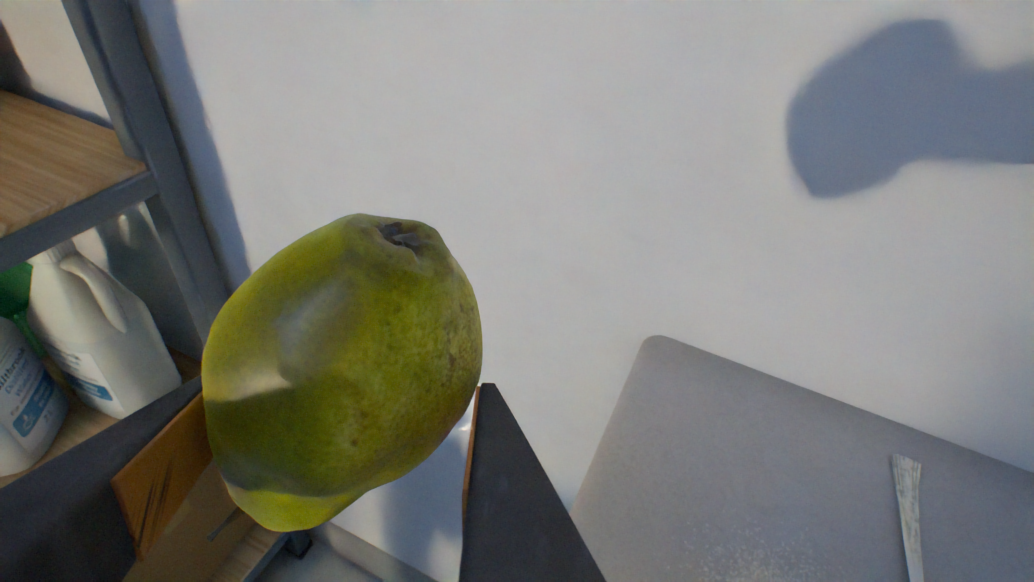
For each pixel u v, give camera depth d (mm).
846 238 352
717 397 415
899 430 406
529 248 469
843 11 287
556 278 475
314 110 484
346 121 475
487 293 523
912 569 323
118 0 481
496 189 448
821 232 357
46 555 93
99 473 107
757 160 348
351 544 1097
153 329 741
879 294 364
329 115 480
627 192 399
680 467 368
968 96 285
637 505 345
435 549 936
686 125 354
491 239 481
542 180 424
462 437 691
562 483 654
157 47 523
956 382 376
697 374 430
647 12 327
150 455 116
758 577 319
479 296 530
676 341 455
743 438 389
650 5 324
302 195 556
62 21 561
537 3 351
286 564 1147
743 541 334
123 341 699
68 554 97
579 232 437
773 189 354
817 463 379
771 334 416
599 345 499
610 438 385
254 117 521
